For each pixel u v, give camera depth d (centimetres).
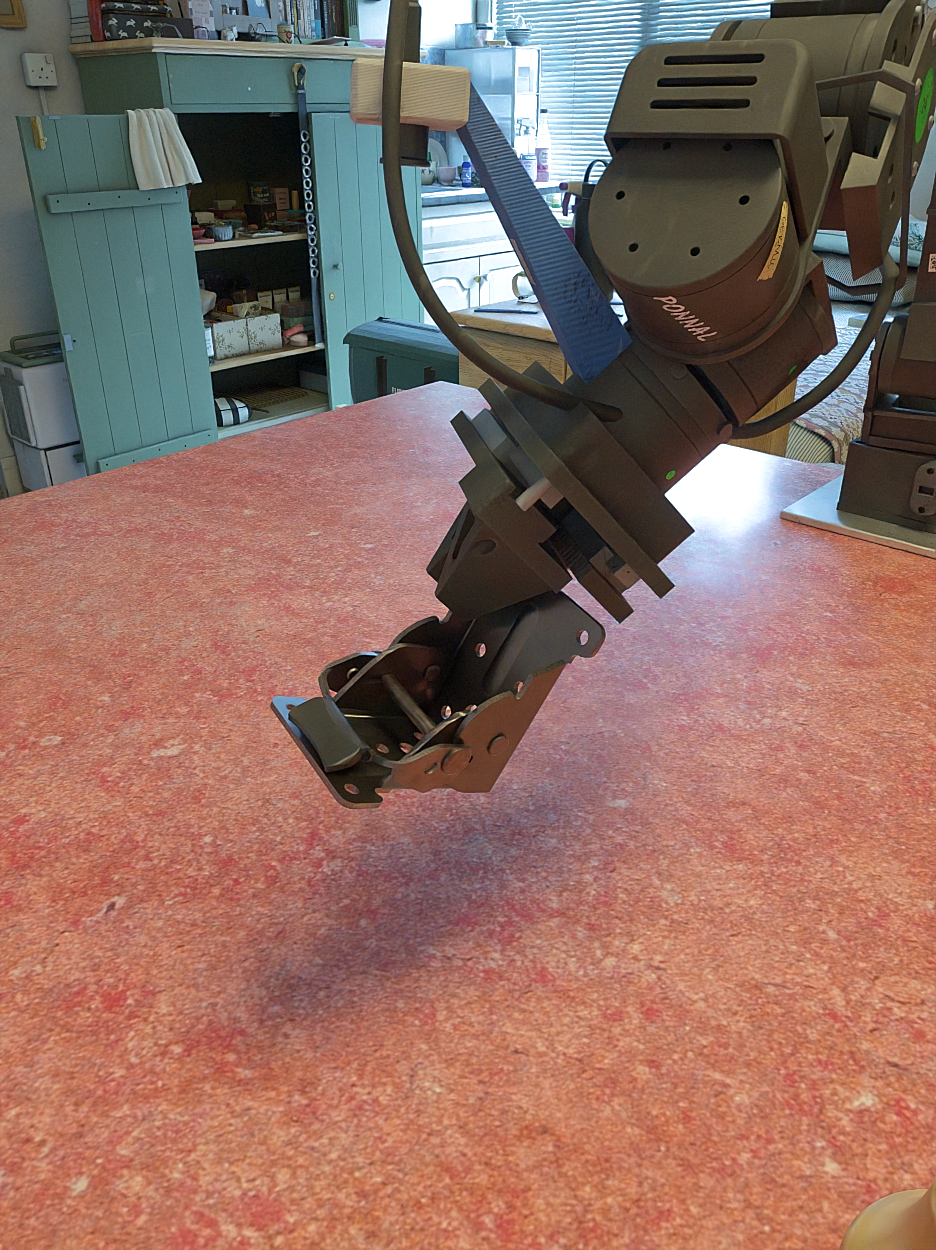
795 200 29.4
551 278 33.1
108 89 301.2
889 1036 41.7
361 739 34.1
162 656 70.9
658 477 35.1
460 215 409.3
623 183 29.4
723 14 383.2
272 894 49.4
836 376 35.3
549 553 34.6
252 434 119.2
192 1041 41.6
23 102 303.2
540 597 36.9
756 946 46.2
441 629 38.5
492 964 45.3
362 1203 35.4
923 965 45.1
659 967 45.1
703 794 56.4
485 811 55.1
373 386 248.1
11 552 87.8
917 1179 36.1
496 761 36.8
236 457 111.4
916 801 55.7
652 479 35.1
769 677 67.9
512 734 36.3
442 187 425.6
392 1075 40.1
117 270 286.3
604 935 46.8
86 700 65.7
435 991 43.9
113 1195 35.7
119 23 286.1
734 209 27.7
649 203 28.9
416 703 36.3
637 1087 39.6
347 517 94.9
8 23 291.3
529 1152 37.1
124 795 56.6
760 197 27.4
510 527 33.4
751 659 70.1
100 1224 34.8
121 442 304.2
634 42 412.4
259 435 118.8
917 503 87.3
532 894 49.3
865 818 54.4
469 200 406.7
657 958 45.6
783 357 33.8
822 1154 37.0
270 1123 38.3
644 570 33.8
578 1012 42.9
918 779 57.6
